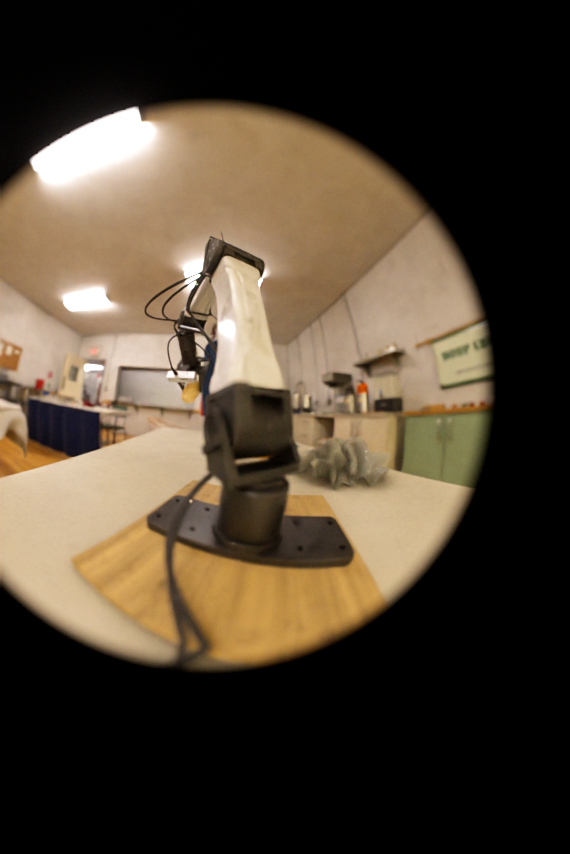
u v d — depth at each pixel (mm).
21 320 2088
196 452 481
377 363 1454
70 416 1625
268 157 486
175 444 565
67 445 1576
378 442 919
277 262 1782
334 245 1219
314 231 1145
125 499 171
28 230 767
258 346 148
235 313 158
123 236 1419
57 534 71
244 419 117
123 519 129
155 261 1933
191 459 403
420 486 101
